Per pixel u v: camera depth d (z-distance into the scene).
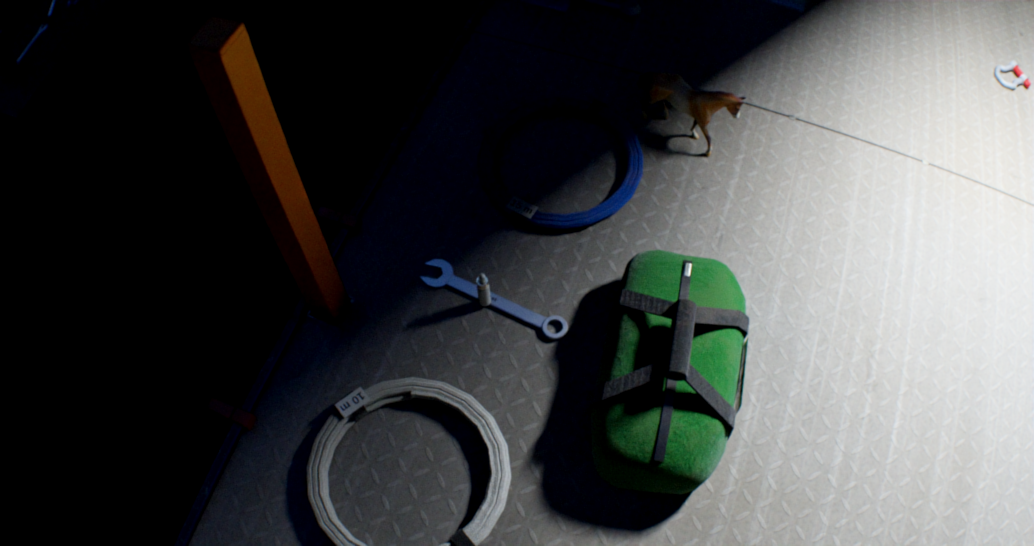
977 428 1.182
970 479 1.135
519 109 1.503
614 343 1.185
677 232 1.387
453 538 1.083
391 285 1.331
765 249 1.369
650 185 1.441
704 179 1.449
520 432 1.198
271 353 1.250
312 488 1.123
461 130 1.509
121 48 2.665
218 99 0.840
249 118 0.863
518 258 1.359
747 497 1.140
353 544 1.079
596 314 1.303
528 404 1.222
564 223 1.367
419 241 1.377
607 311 1.306
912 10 1.737
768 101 1.555
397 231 1.388
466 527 1.096
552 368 1.253
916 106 1.562
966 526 1.093
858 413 1.206
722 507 1.132
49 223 2.587
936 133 1.523
